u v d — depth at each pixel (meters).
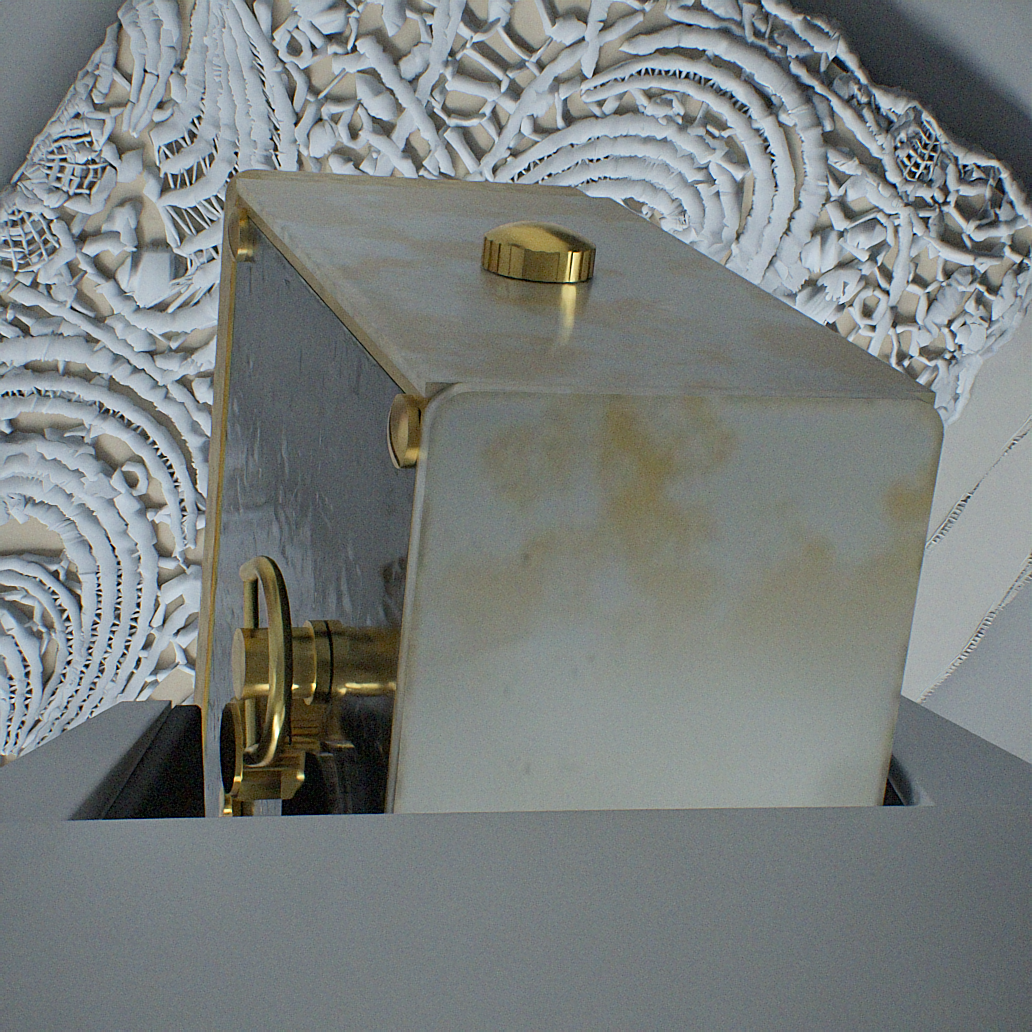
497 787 0.117
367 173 0.270
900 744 0.132
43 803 0.120
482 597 0.113
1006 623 0.338
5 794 0.123
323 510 0.132
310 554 0.135
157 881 0.071
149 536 0.280
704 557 0.116
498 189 0.164
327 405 0.131
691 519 0.115
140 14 0.258
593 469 0.112
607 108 0.276
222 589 0.163
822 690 0.120
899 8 0.295
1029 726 0.347
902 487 0.118
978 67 0.301
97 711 0.287
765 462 0.115
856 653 0.120
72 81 0.268
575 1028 0.058
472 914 0.067
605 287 0.135
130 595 0.282
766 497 0.116
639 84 0.275
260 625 0.150
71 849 0.074
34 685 0.283
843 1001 0.060
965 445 0.315
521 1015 0.059
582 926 0.066
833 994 0.060
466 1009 0.060
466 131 0.273
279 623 0.123
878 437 0.116
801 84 0.284
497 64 0.270
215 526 0.165
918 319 0.300
